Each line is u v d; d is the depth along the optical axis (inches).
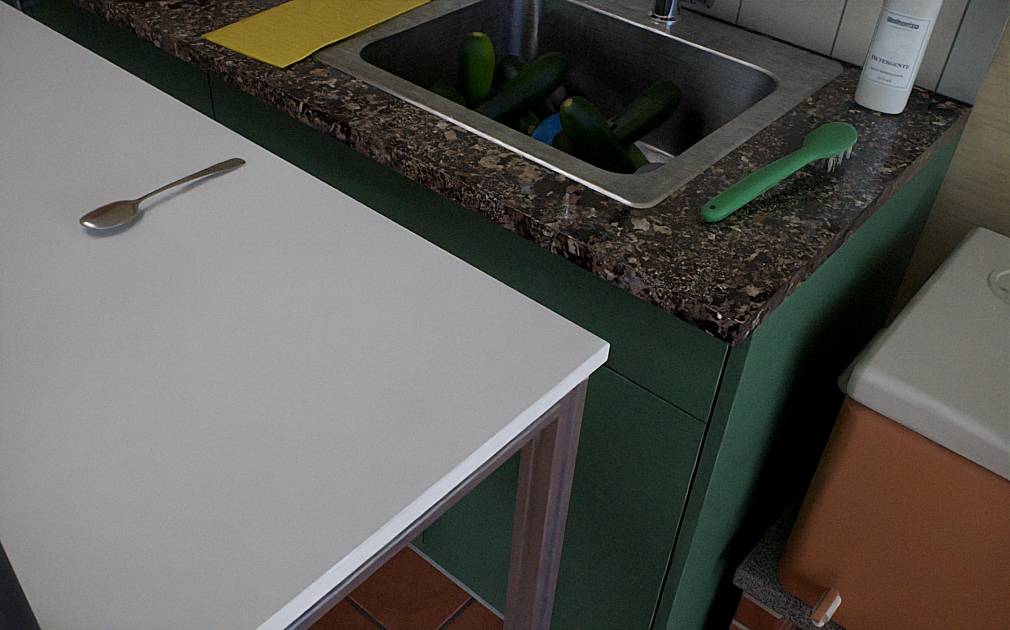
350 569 25.11
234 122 52.47
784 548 47.66
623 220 38.26
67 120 41.43
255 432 27.91
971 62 47.17
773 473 51.51
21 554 24.26
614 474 44.95
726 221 38.61
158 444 27.36
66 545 24.54
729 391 37.60
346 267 34.33
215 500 25.91
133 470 26.57
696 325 34.99
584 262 37.30
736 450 41.95
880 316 55.36
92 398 28.63
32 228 35.15
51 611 23.06
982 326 41.14
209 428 27.94
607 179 40.47
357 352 30.84
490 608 64.98
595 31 55.82
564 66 51.40
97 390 28.90
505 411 29.12
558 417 32.51
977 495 37.76
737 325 33.70
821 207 39.84
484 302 33.19
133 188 37.57
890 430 39.19
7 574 17.70
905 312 41.73
